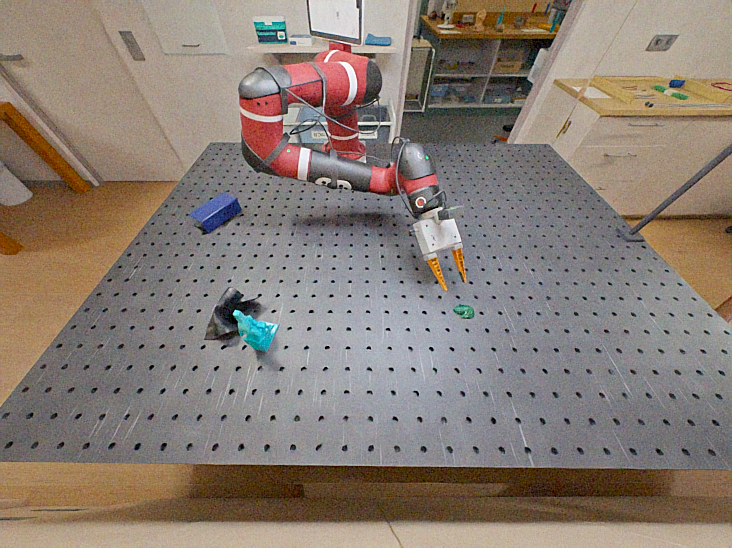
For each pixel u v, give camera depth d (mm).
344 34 833
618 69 1797
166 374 574
